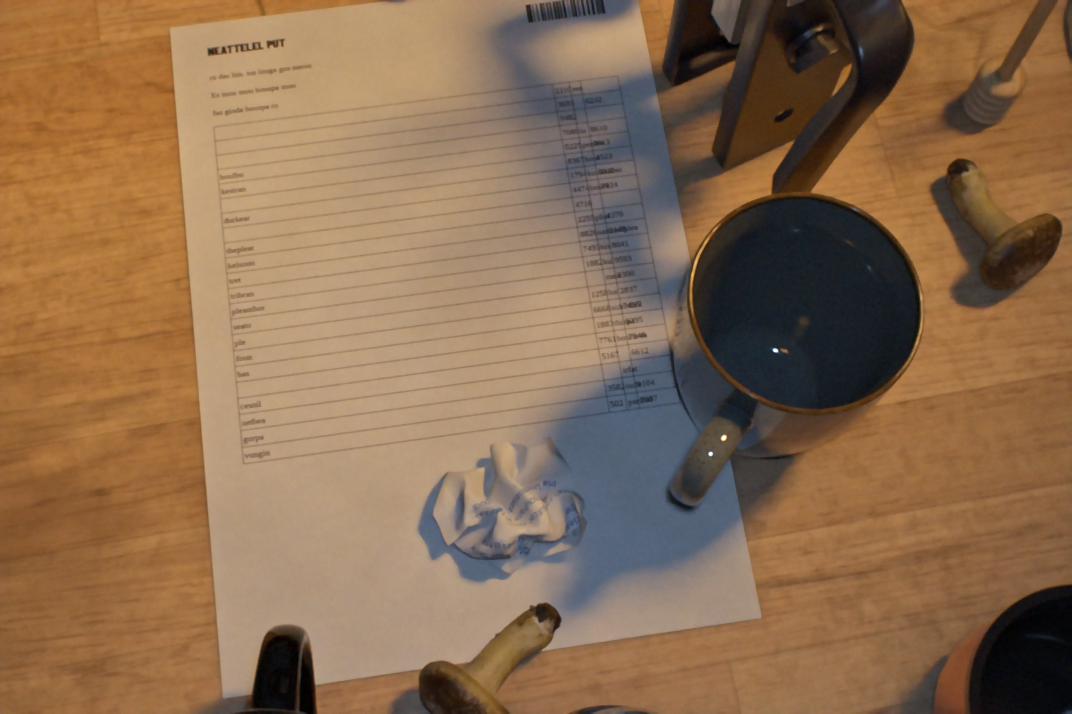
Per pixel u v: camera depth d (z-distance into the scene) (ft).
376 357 1.966
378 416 1.939
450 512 1.854
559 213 2.039
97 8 2.141
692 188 2.057
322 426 1.934
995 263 1.933
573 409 1.946
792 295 1.873
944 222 2.044
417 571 1.872
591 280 2.006
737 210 1.663
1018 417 1.952
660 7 2.152
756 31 1.731
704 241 1.649
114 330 1.978
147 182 2.050
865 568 1.883
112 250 2.016
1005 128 2.093
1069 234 2.040
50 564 1.873
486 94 2.099
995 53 2.133
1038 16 1.872
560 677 1.833
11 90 2.095
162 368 1.961
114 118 2.082
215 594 1.860
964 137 2.088
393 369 1.961
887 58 1.599
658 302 1.997
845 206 1.671
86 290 1.996
